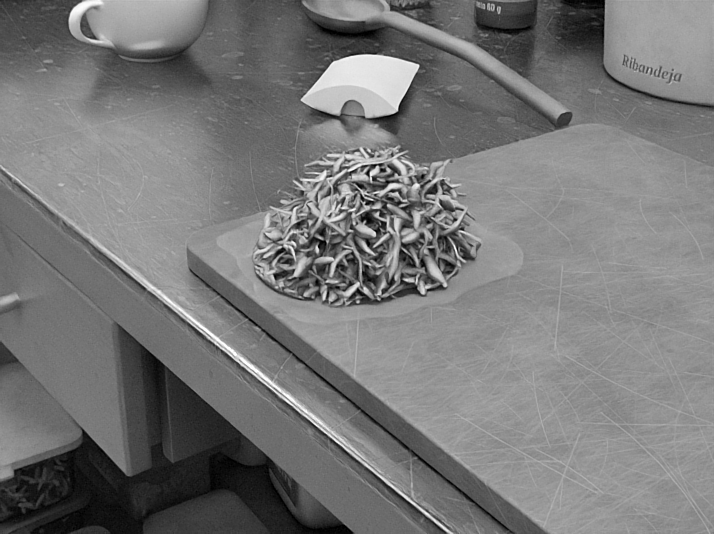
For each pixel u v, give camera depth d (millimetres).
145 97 836
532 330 531
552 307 549
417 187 564
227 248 601
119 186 700
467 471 443
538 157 709
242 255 594
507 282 570
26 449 1343
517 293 561
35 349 772
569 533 410
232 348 541
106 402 691
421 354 512
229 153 746
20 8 1032
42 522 1378
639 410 476
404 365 505
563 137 738
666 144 763
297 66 899
